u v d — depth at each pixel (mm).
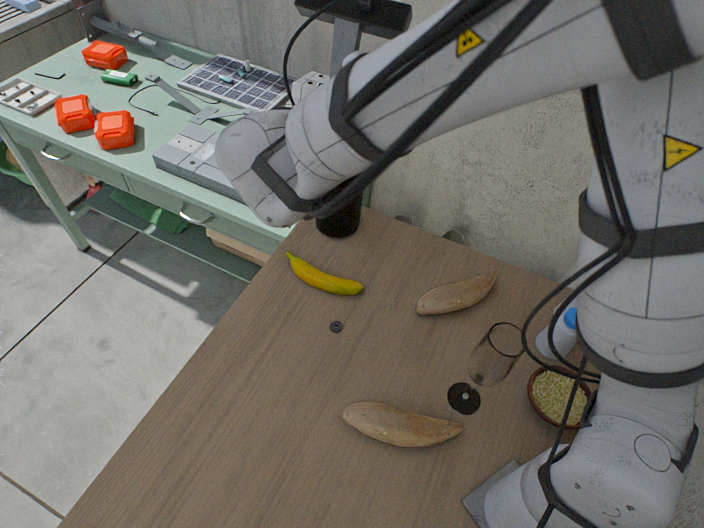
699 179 241
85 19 1558
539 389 734
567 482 418
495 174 1439
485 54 174
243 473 665
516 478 550
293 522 629
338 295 871
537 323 857
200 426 703
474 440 714
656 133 246
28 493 1376
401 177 1630
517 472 560
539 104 1216
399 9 446
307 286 880
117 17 1702
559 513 460
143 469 660
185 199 1177
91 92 1418
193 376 753
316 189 350
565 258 1550
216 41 1569
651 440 383
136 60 1551
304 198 358
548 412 710
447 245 967
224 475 661
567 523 461
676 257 248
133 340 1712
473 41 211
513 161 1376
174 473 659
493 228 1603
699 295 250
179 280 1895
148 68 1523
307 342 805
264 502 642
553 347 373
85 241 1935
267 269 900
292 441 697
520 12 168
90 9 1557
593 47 186
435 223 1717
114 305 1802
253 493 649
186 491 645
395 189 1686
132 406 1557
